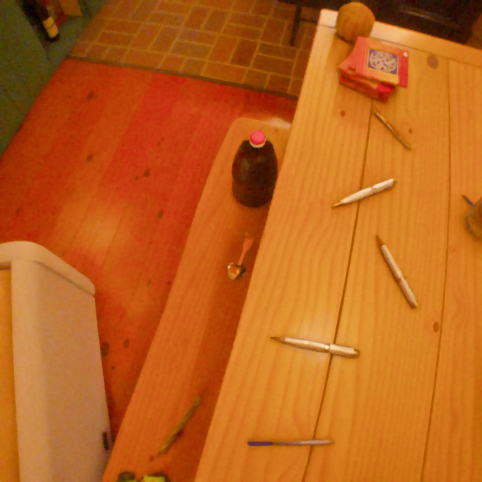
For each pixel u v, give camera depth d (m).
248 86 1.755
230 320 0.897
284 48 1.868
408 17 1.877
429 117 0.760
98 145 1.621
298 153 0.715
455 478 0.505
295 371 0.567
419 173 0.705
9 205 1.506
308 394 0.554
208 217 0.997
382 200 0.681
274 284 0.619
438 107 0.773
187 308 0.906
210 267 0.946
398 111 0.763
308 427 0.536
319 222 0.662
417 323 0.596
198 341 0.877
